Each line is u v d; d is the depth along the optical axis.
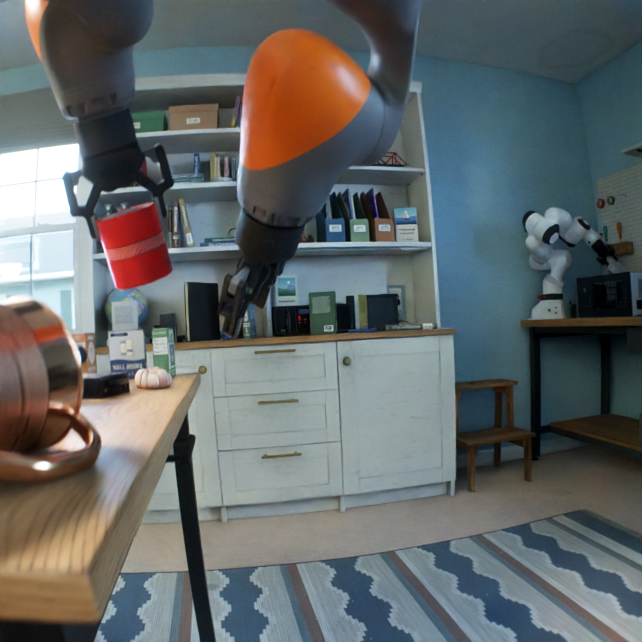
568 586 1.348
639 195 2.519
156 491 2.110
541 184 2.886
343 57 0.431
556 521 1.873
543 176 2.888
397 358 2.281
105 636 1.211
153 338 0.964
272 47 0.423
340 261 2.650
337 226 2.380
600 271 2.978
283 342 2.169
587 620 1.141
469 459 2.401
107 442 0.391
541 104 2.884
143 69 2.457
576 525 1.798
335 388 2.227
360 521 2.132
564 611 1.213
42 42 0.461
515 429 2.578
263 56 0.430
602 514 1.868
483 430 2.627
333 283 2.646
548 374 2.918
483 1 2.095
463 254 2.798
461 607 1.336
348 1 0.385
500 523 1.953
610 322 2.061
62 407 0.330
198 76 2.194
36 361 0.304
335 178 0.521
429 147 2.750
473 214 2.805
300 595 1.493
